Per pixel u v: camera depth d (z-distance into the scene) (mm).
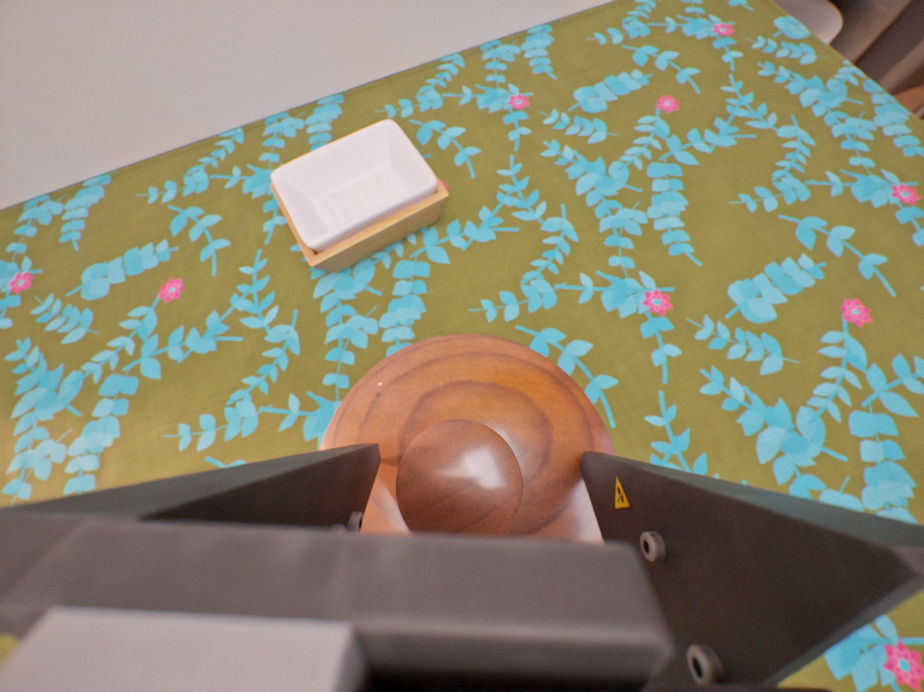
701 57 352
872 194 288
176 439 248
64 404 261
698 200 294
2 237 318
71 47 256
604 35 371
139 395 260
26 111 277
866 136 309
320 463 78
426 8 325
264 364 264
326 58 329
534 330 262
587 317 264
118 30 259
